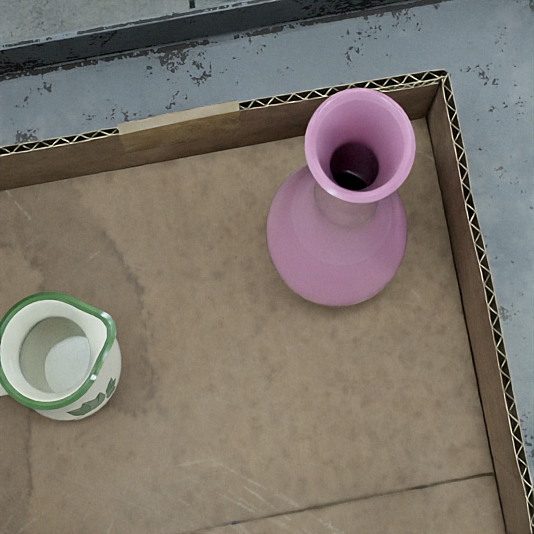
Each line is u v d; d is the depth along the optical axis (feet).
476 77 1.788
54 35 1.695
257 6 1.713
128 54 1.789
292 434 1.680
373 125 1.265
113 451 1.676
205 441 1.678
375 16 1.802
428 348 1.699
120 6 4.630
